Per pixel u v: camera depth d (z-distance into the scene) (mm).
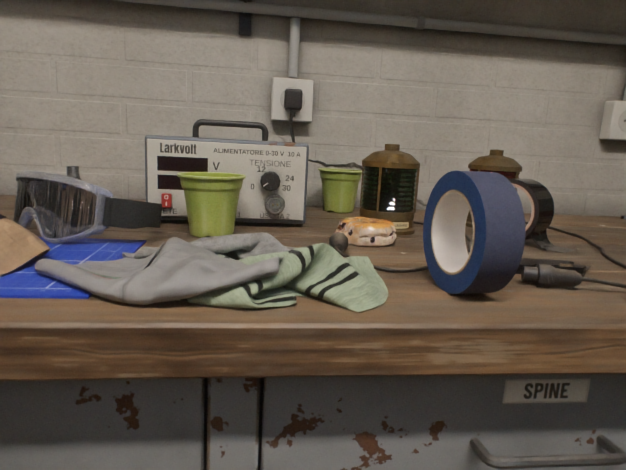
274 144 781
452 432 471
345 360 395
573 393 478
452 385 460
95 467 432
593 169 1187
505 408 473
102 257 547
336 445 458
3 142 1011
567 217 1144
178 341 374
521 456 451
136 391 422
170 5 974
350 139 1099
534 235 757
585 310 457
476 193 440
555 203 1193
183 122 1046
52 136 1020
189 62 1024
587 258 693
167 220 805
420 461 473
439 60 1088
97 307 398
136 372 375
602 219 1141
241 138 1068
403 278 535
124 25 994
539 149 1160
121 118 1029
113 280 416
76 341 364
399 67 1080
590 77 1139
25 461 423
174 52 1016
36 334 360
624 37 1100
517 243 434
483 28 1055
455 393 462
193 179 665
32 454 422
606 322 427
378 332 394
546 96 1135
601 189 1201
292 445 452
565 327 415
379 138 1106
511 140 1146
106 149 1038
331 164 1105
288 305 422
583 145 1171
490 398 468
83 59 998
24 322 360
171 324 373
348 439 458
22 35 975
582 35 1086
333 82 1069
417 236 795
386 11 1052
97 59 1001
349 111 1086
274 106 1031
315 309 420
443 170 1141
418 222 923
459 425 470
